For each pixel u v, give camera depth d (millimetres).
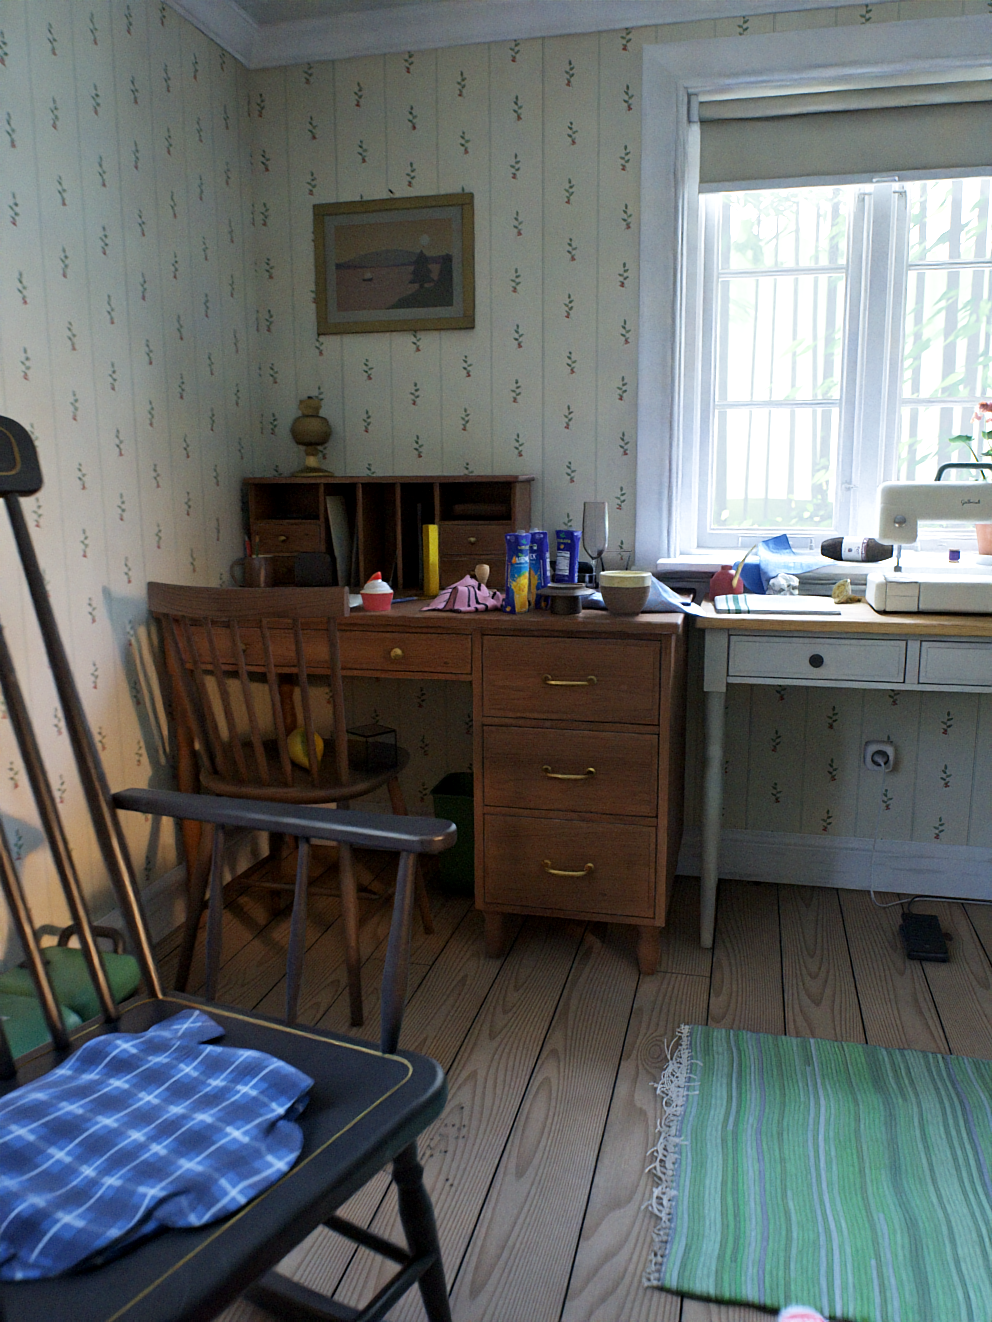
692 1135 1606
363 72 2508
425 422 2628
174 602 1840
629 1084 1751
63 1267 775
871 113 2312
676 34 2327
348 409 2670
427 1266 1078
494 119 2455
